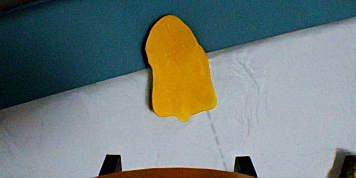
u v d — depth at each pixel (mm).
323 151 226
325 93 237
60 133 203
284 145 222
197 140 215
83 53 219
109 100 213
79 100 210
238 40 237
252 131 222
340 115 235
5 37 213
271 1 250
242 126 222
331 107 235
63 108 207
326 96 237
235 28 239
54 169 197
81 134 205
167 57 221
